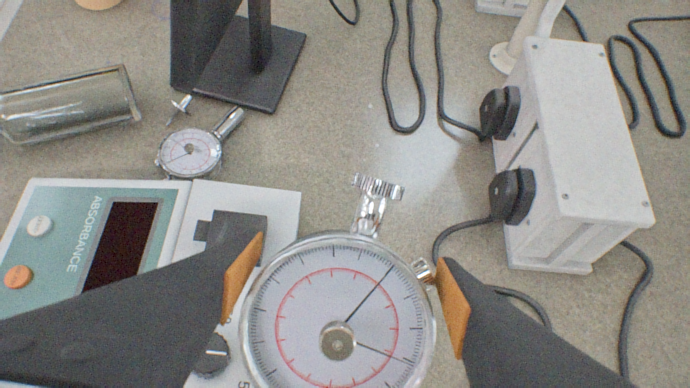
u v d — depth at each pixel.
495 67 0.651
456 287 0.131
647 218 0.423
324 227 0.514
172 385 0.089
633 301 0.502
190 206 0.432
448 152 0.578
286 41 0.621
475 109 0.614
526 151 0.495
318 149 0.561
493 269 0.510
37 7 0.622
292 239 0.427
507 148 0.543
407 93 0.616
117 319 0.086
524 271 0.513
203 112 0.570
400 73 0.631
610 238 0.467
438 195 0.547
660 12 0.746
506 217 0.490
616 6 0.742
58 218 0.437
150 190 0.443
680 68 0.690
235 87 0.577
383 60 0.639
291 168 0.545
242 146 0.552
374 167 0.557
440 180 0.557
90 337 0.079
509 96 0.519
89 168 0.520
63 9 0.625
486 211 0.544
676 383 0.472
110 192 0.446
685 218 0.566
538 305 0.489
